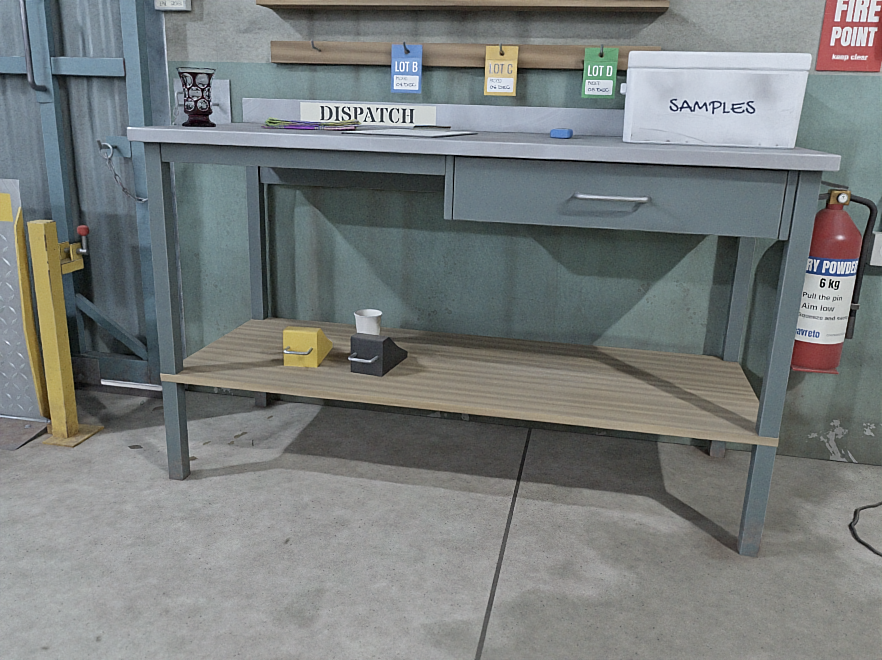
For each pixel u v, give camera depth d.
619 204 1.571
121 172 2.367
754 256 2.105
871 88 1.939
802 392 2.177
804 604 1.555
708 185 1.526
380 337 1.924
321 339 2.002
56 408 2.168
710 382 1.957
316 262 2.371
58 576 1.572
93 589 1.534
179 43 2.273
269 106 2.238
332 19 2.164
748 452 2.245
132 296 2.478
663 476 2.081
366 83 2.193
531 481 2.031
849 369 2.134
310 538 1.736
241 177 2.346
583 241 2.188
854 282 1.954
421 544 1.726
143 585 1.551
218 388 2.564
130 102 2.250
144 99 2.249
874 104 1.947
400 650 1.390
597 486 2.015
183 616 1.463
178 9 2.213
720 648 1.420
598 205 1.580
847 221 1.913
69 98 2.344
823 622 1.502
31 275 2.535
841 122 1.973
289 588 1.556
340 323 2.376
